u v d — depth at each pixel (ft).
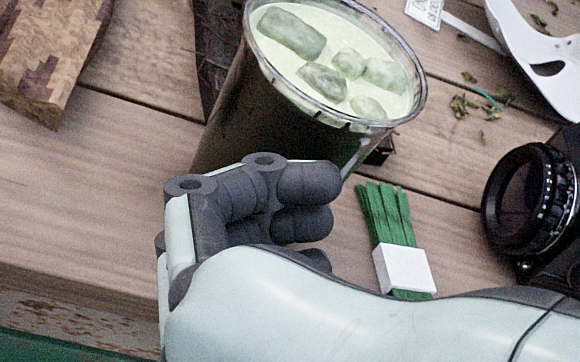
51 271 1.291
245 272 0.582
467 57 2.319
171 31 1.823
